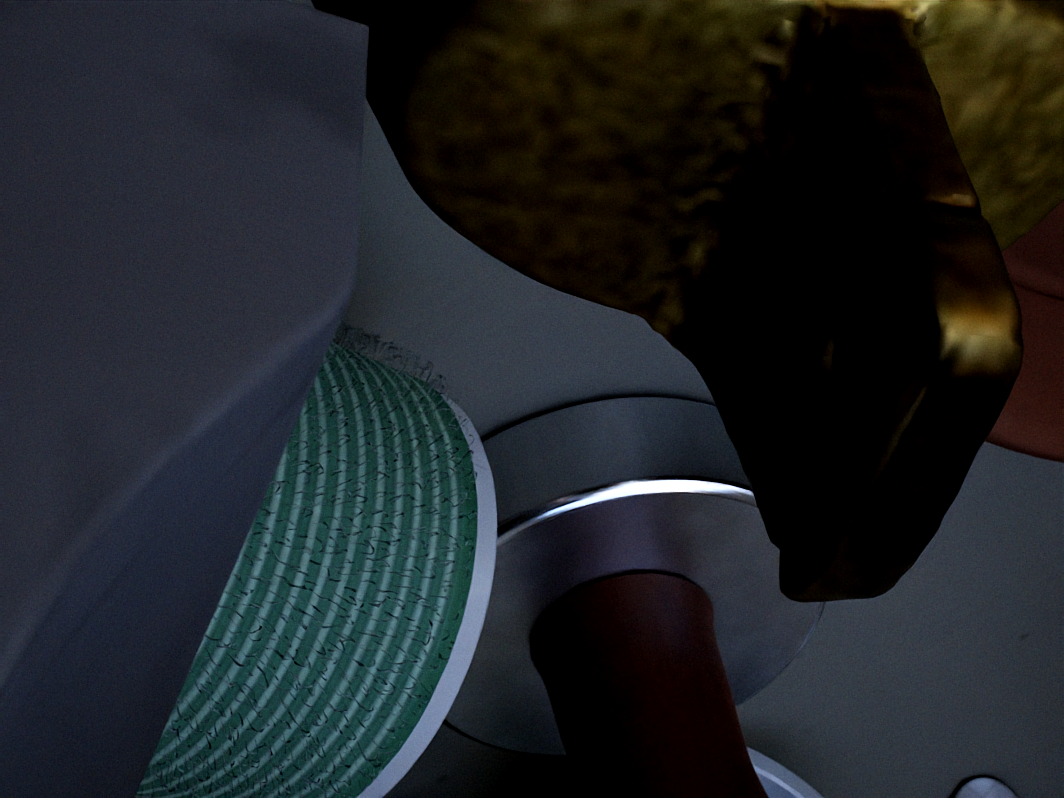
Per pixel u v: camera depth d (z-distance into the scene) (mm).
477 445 292
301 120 102
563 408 335
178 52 103
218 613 263
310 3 280
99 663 86
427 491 280
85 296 85
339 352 289
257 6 110
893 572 156
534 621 338
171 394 82
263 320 87
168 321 85
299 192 96
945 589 379
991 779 416
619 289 174
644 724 320
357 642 273
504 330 323
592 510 324
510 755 388
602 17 159
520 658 343
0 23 100
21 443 77
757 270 166
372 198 303
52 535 74
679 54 161
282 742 274
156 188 93
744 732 396
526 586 333
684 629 331
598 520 326
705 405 337
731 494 328
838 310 154
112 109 97
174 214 92
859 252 152
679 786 312
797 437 160
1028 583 382
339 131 102
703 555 335
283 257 92
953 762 413
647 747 318
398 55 165
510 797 396
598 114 164
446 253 311
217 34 106
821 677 389
